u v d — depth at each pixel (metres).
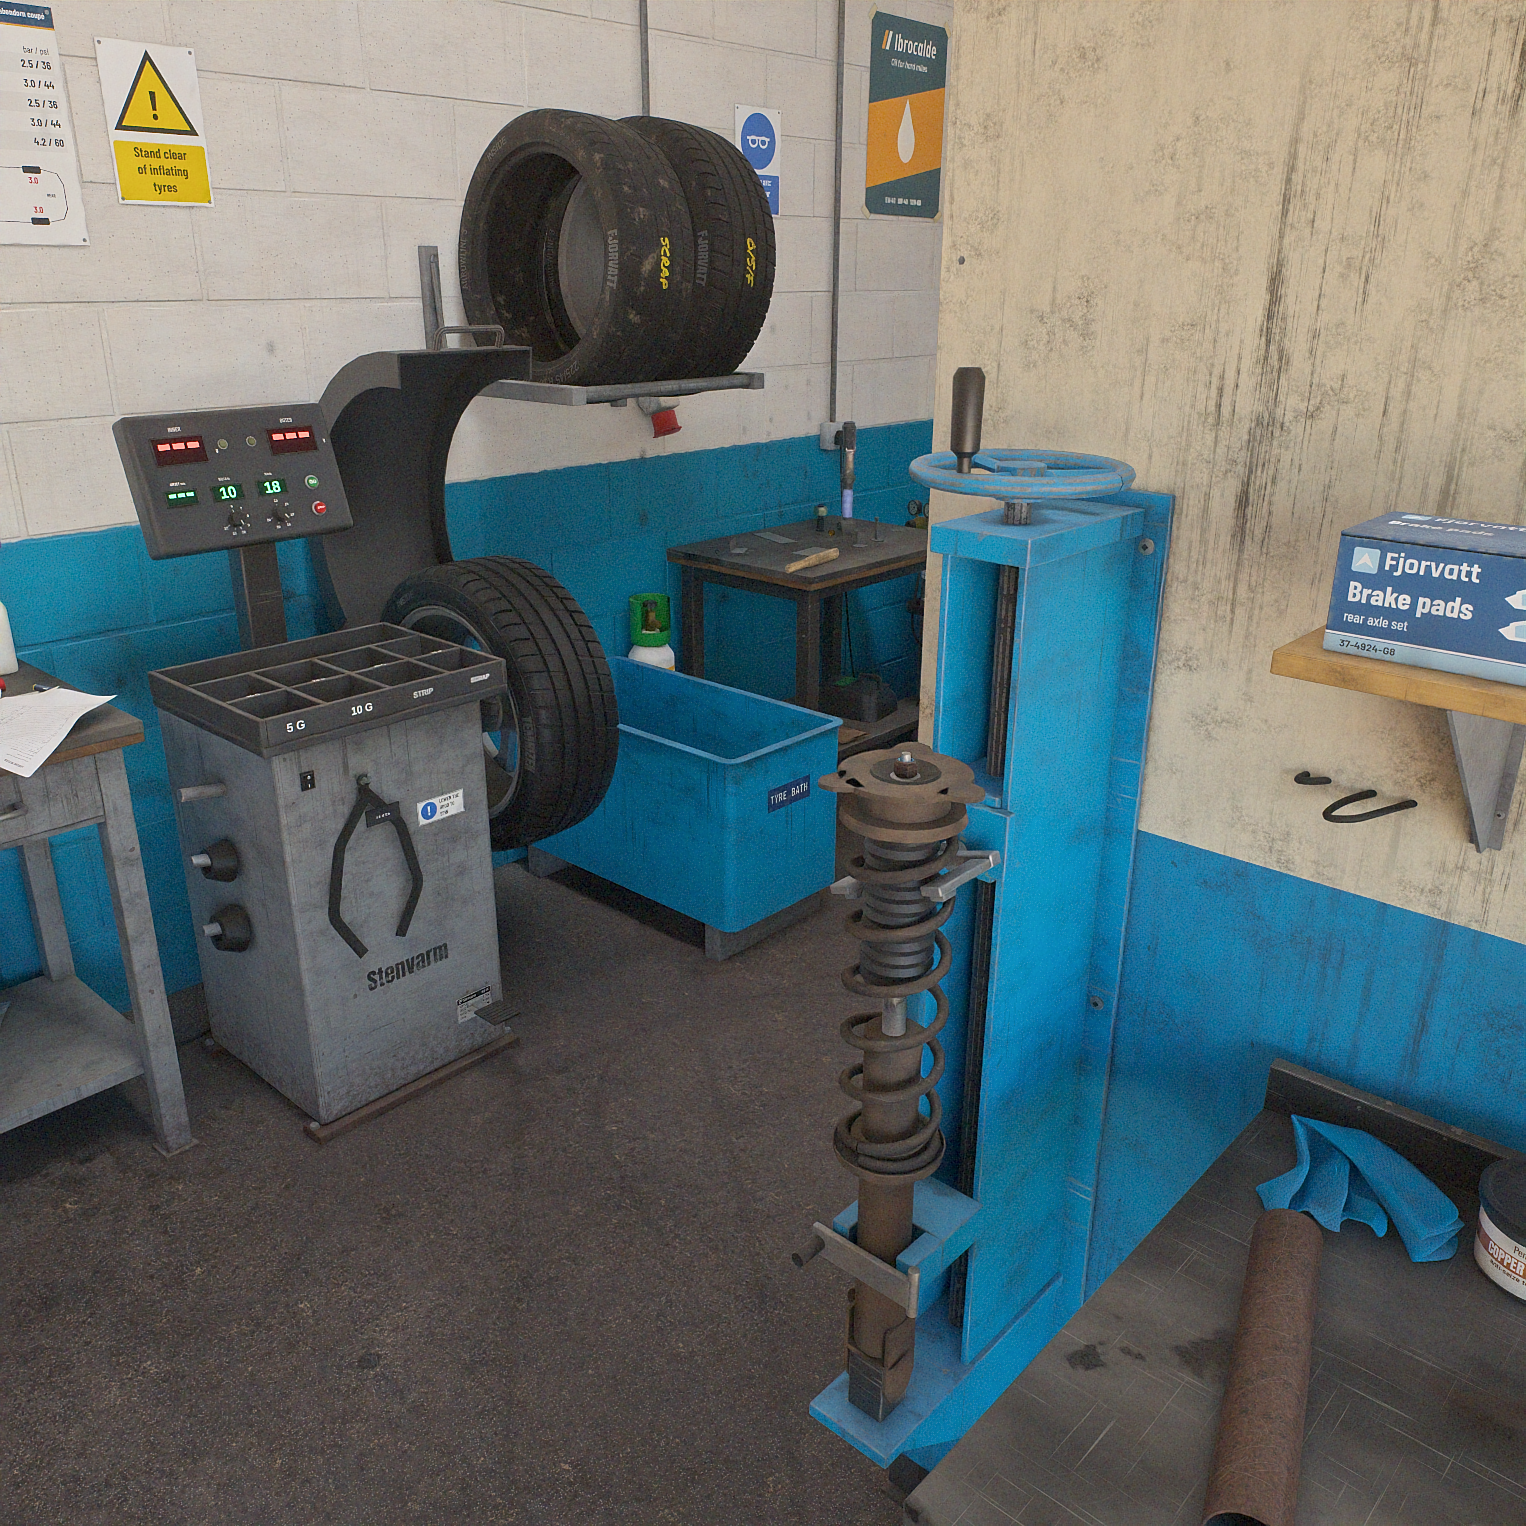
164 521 2.502
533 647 2.684
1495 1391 0.934
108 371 2.711
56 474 2.681
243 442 2.622
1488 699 0.837
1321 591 1.128
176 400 2.825
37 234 2.548
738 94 3.798
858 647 4.881
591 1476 1.901
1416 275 1.016
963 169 1.253
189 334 2.811
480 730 2.685
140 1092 2.778
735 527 4.228
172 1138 2.574
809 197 4.116
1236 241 1.100
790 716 3.465
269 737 2.281
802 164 4.058
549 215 3.244
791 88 3.947
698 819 3.201
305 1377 2.068
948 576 1.145
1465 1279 1.038
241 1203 2.451
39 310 2.587
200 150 2.734
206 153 2.744
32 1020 2.673
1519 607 0.834
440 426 3.187
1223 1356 0.963
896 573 3.958
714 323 3.091
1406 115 0.993
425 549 3.317
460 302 3.285
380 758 2.520
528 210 3.289
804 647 3.739
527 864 3.848
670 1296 2.234
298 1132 2.652
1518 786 1.062
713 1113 2.718
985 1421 0.908
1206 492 1.174
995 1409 0.917
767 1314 2.197
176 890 3.096
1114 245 1.172
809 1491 1.879
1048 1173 1.433
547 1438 1.962
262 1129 2.661
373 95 2.990
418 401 3.095
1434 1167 1.147
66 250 2.597
